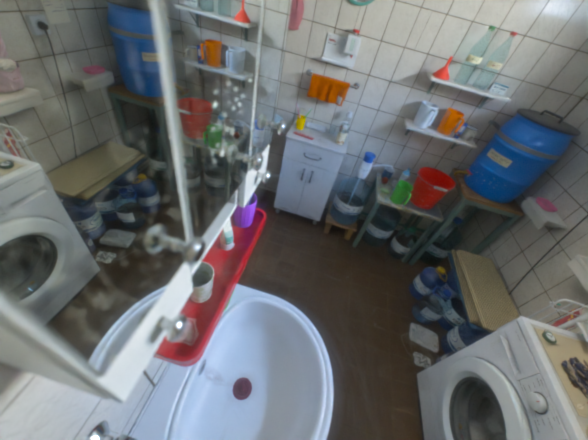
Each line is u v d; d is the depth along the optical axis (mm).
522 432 867
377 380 1555
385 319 1864
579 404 811
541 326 1008
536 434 845
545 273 1493
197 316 562
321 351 825
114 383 216
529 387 911
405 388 1554
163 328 262
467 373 1174
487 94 1571
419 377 1548
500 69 1604
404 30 1588
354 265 2174
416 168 2147
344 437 1325
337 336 1702
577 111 1608
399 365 1646
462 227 2349
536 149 1488
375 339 1739
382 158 2159
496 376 1023
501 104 1721
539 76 1582
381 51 1684
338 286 1989
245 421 758
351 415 1400
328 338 1680
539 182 1722
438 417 1257
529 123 1490
